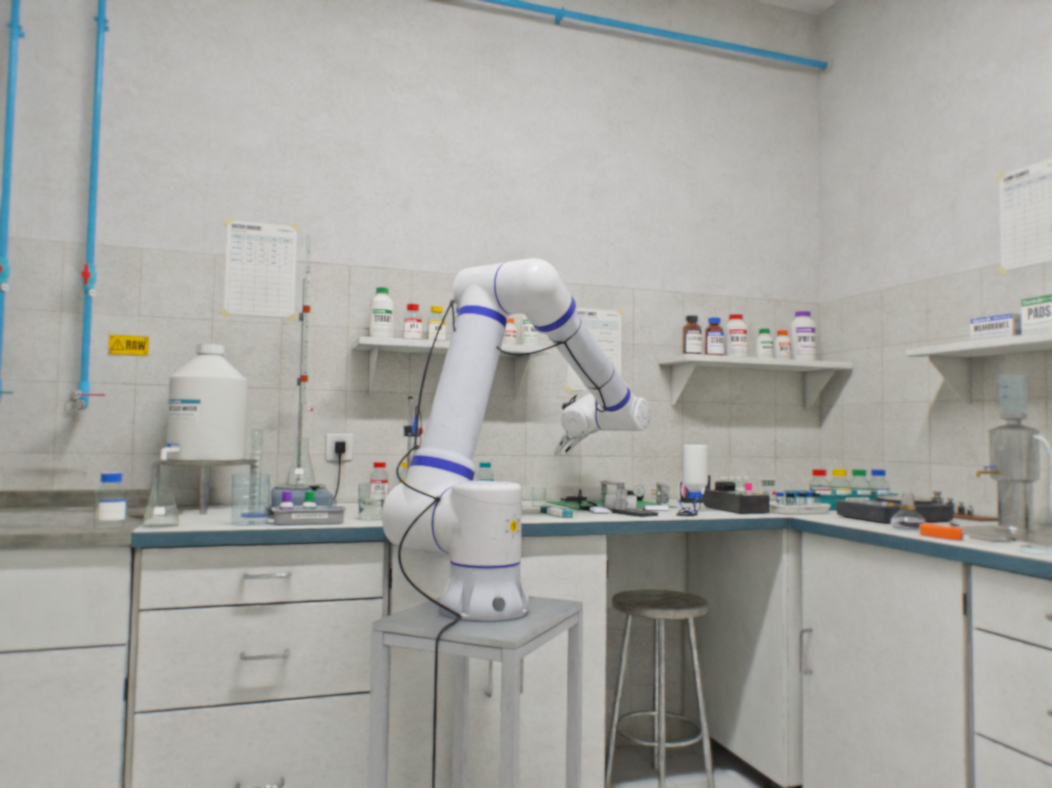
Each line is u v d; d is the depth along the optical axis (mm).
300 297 2502
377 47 2623
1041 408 2237
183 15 2432
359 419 2543
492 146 2737
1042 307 2099
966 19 2526
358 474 2533
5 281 2194
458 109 2704
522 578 2068
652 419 2883
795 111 3159
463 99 2711
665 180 2951
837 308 3050
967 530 1988
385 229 2602
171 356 2372
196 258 2409
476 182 2712
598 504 2570
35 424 2249
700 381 2955
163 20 2413
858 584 2077
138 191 2367
